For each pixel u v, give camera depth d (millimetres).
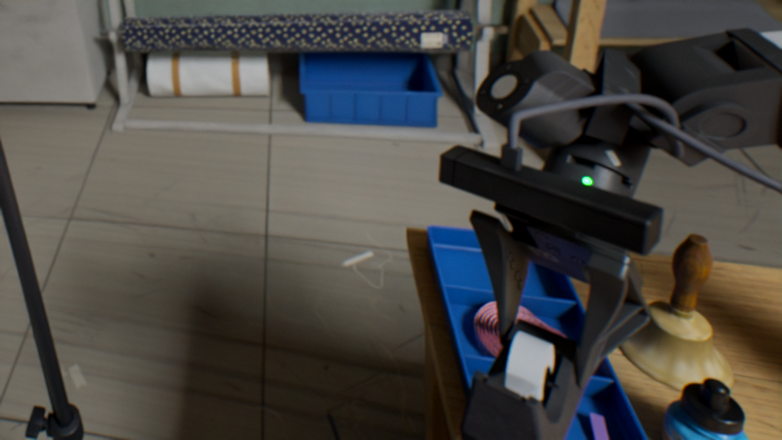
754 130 531
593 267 523
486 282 858
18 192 2282
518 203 527
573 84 567
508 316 601
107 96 2712
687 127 538
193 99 2596
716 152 517
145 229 2038
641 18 2109
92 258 1973
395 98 2232
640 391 739
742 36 560
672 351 738
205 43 2318
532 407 478
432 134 2184
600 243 534
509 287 597
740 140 537
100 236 2043
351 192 2048
